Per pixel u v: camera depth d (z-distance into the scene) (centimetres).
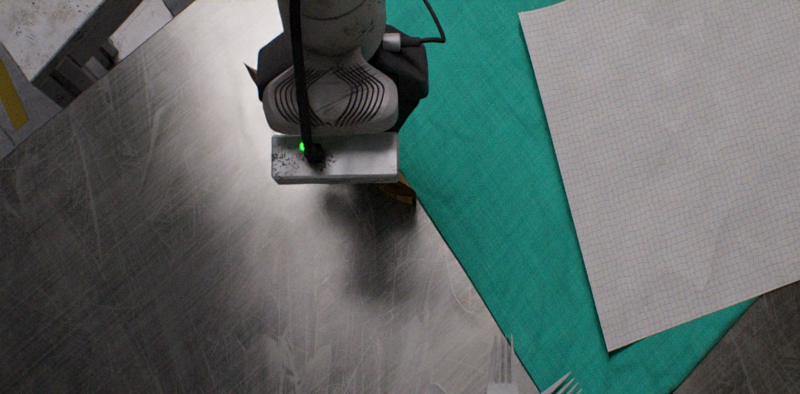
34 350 72.8
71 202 74.8
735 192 72.4
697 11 75.1
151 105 76.1
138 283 73.4
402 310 72.3
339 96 50.1
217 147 75.2
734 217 72.2
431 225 73.4
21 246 74.3
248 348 72.2
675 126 73.5
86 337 72.8
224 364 72.0
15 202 75.0
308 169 53.1
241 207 74.2
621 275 71.8
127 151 75.4
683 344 70.8
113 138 75.7
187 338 72.5
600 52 74.7
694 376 70.6
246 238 73.8
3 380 72.4
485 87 75.1
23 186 75.2
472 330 71.8
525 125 74.4
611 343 70.1
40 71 75.3
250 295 72.9
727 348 70.9
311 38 50.0
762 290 71.3
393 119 50.8
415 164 74.2
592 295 71.8
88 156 75.5
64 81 80.6
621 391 70.4
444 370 71.3
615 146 73.5
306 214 74.0
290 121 50.3
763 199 72.2
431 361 71.5
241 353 72.1
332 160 53.2
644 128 73.6
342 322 72.3
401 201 73.9
